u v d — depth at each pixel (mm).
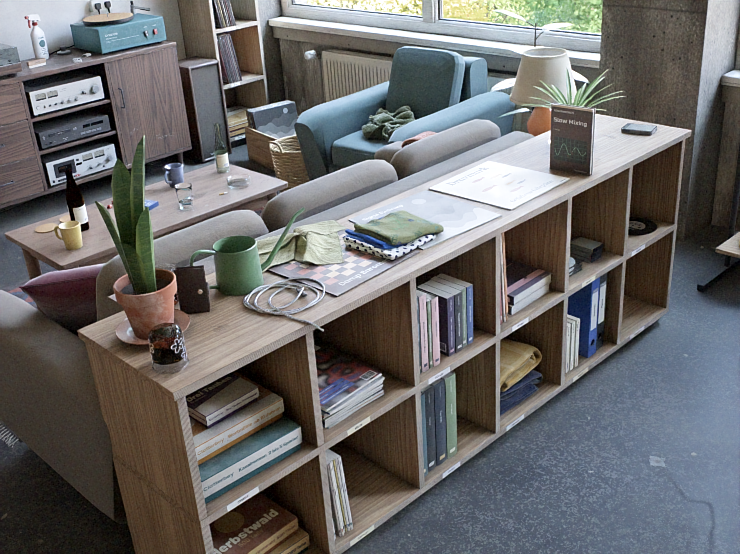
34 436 2627
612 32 4008
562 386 2999
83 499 2731
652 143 3018
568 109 2731
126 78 5105
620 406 2984
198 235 2469
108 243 3477
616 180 2962
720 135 4087
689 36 3754
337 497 2352
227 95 6181
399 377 2438
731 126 4046
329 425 2257
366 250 2342
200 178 4117
